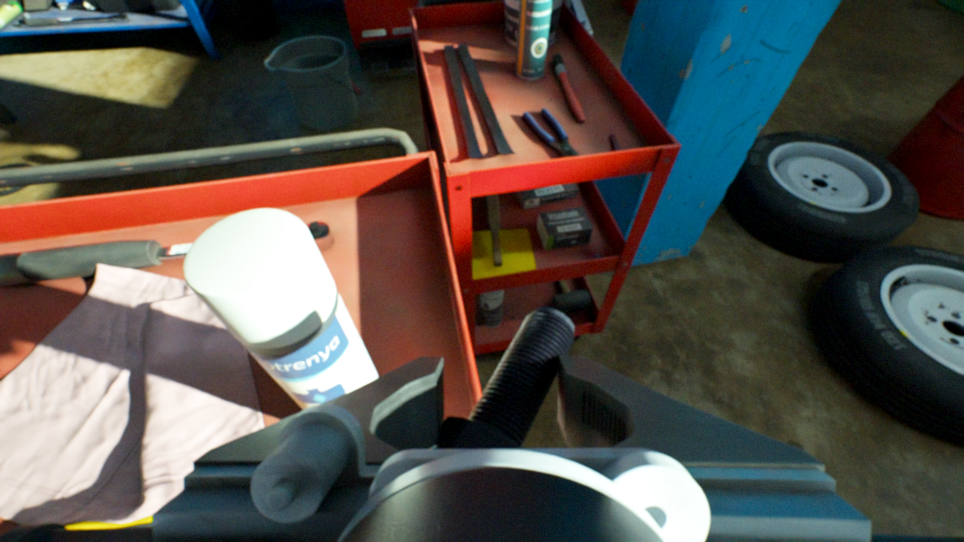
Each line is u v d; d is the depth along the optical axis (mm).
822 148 1662
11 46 2455
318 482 70
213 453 91
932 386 1070
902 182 1522
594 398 132
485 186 703
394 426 126
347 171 529
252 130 1995
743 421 1176
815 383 1245
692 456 88
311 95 1844
